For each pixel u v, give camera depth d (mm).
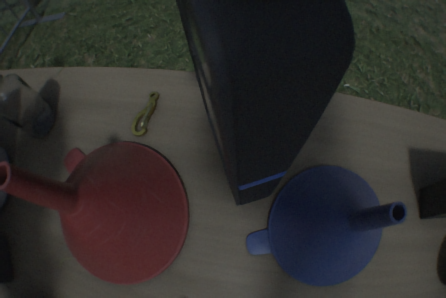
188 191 199
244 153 73
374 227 105
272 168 102
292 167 200
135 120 214
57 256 183
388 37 979
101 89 235
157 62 974
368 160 198
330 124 210
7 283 171
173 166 206
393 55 943
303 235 155
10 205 200
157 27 1042
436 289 151
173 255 176
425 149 197
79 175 142
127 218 149
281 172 116
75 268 180
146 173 177
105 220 138
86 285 175
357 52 950
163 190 178
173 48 993
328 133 208
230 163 80
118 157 177
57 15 1166
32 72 255
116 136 217
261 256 180
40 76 251
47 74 251
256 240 182
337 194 152
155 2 1106
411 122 207
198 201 196
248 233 186
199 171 203
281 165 102
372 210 107
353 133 207
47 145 219
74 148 214
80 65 1007
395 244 173
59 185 113
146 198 164
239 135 59
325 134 208
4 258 170
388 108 213
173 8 1079
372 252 162
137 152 193
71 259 182
